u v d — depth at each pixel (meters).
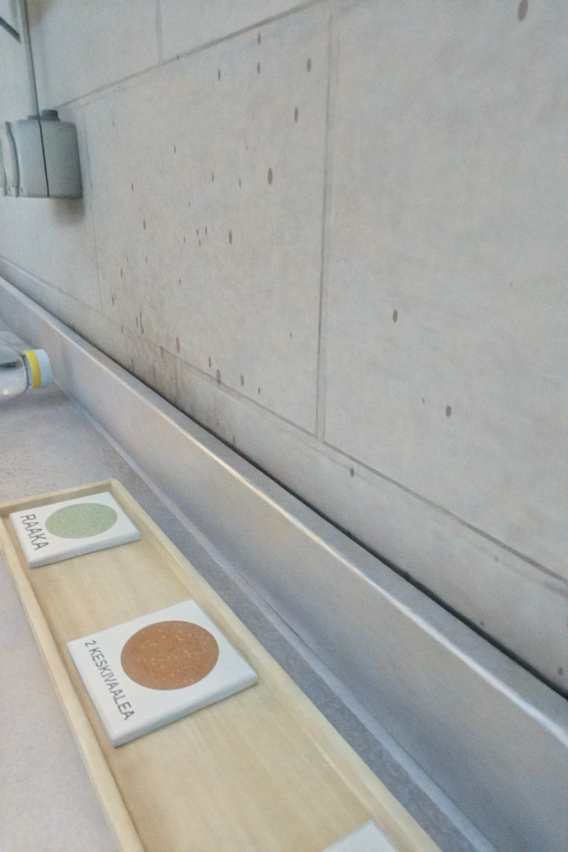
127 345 0.595
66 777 0.257
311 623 0.323
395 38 0.235
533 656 0.233
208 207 0.395
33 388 0.699
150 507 0.476
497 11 0.197
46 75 0.665
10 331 1.038
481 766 0.230
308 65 0.283
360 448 0.302
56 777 0.257
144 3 0.421
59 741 0.274
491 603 0.246
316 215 0.298
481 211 0.216
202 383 0.455
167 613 0.341
